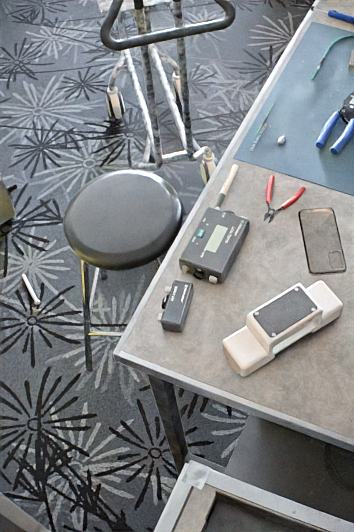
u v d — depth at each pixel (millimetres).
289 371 1240
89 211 1764
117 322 2304
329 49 1707
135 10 1754
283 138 1516
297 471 1827
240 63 2988
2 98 2912
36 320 2312
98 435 2099
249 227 1387
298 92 1616
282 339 1185
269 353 1201
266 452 1856
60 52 3071
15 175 2660
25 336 2280
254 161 1497
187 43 3074
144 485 2016
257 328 1184
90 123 2801
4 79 2984
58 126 2798
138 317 1301
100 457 2062
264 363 1224
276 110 1583
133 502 1989
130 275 2401
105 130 2776
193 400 2158
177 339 1276
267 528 1248
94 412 2138
